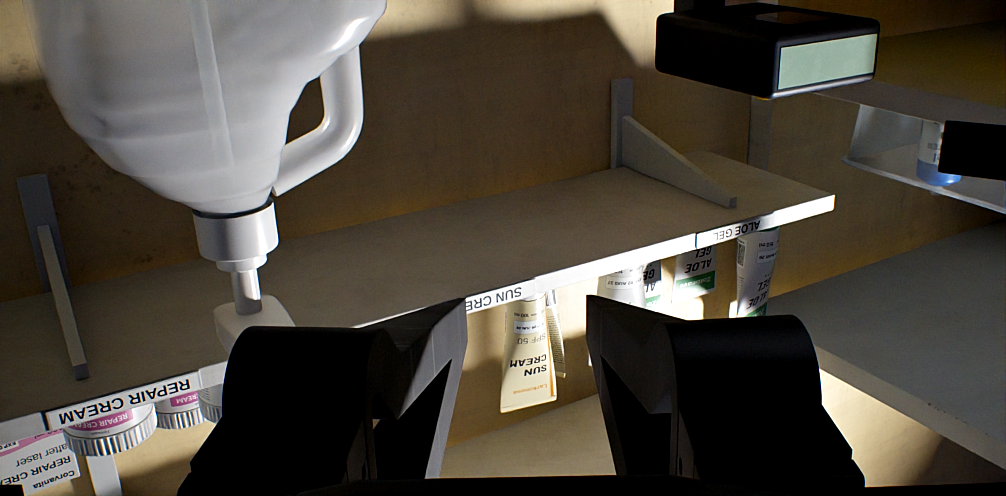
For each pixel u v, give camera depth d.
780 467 0.106
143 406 0.685
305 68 0.434
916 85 0.941
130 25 0.384
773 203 0.945
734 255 1.254
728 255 1.248
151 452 0.899
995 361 1.079
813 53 0.754
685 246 0.873
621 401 0.169
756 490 0.082
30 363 0.665
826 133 1.276
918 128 1.384
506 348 0.856
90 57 0.385
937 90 0.918
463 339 0.192
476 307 0.764
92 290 0.785
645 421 0.165
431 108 0.942
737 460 0.108
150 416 0.694
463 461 1.046
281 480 0.106
